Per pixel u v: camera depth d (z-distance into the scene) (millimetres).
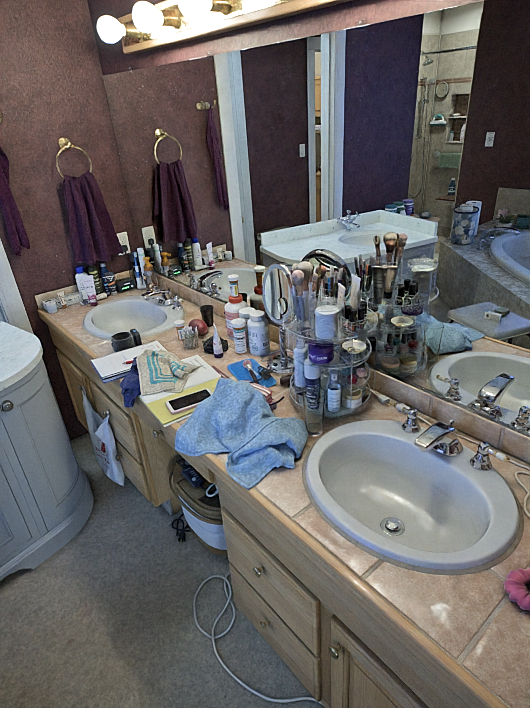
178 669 1588
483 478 1138
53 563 1990
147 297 2184
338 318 1365
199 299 2232
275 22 1326
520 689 761
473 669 789
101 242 2327
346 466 1332
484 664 794
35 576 1941
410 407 1436
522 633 835
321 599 1099
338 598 1033
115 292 2462
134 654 1640
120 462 2209
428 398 1366
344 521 1048
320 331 1255
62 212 2279
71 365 2302
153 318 2313
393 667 957
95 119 2238
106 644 1677
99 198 2286
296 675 1405
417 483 1273
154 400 1544
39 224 2231
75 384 2380
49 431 1932
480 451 1153
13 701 1542
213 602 1786
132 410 1767
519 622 851
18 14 1931
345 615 1036
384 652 963
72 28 2063
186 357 1812
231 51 1498
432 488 1242
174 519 2153
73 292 2428
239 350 1795
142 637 1689
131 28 1722
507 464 1198
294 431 1285
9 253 2190
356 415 1418
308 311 1363
